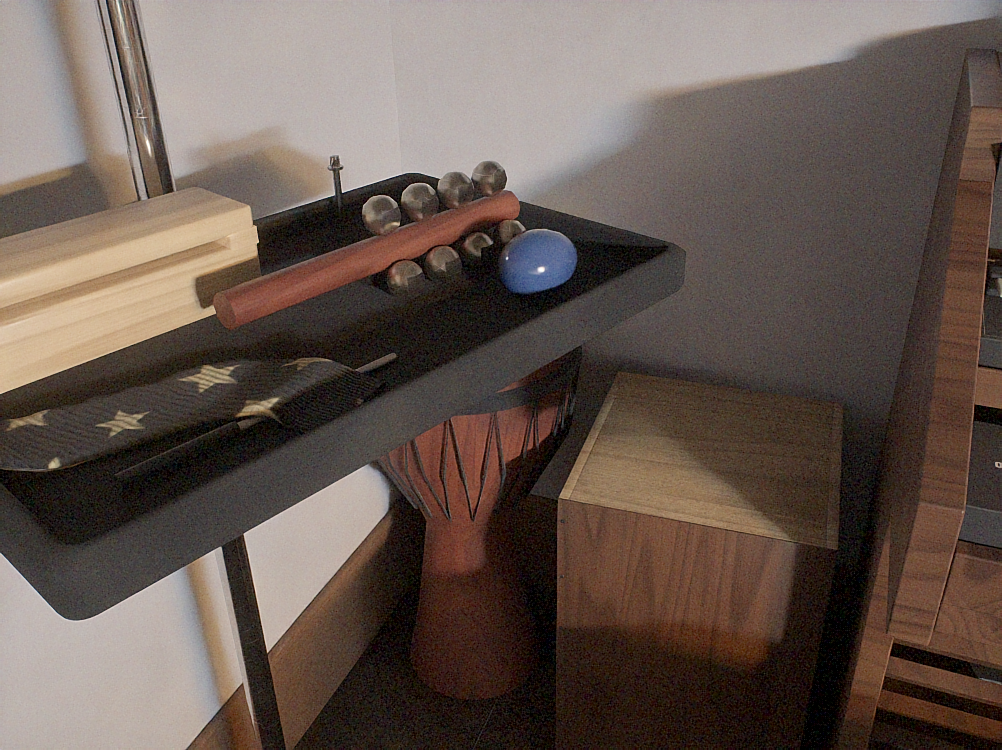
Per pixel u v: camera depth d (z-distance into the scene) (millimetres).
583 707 1186
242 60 991
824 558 964
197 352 523
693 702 1119
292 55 1069
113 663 965
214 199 572
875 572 875
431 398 458
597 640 1123
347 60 1175
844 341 1209
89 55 806
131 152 608
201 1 920
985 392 674
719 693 1099
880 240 1134
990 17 986
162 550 366
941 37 1012
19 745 866
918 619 626
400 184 744
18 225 769
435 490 1188
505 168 1287
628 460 1106
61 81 784
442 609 1359
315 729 1357
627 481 1069
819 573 975
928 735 1014
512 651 1394
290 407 452
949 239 722
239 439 443
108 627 949
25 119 758
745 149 1148
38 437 438
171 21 887
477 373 478
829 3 1039
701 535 1001
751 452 1116
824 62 1068
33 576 357
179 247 533
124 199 871
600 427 1171
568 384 1193
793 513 1011
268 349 524
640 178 1217
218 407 459
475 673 1381
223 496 381
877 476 1195
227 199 572
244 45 990
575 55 1177
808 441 1134
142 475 409
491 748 1322
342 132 1193
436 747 1325
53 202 797
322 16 1110
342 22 1151
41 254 496
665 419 1185
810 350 1233
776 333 1241
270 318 560
